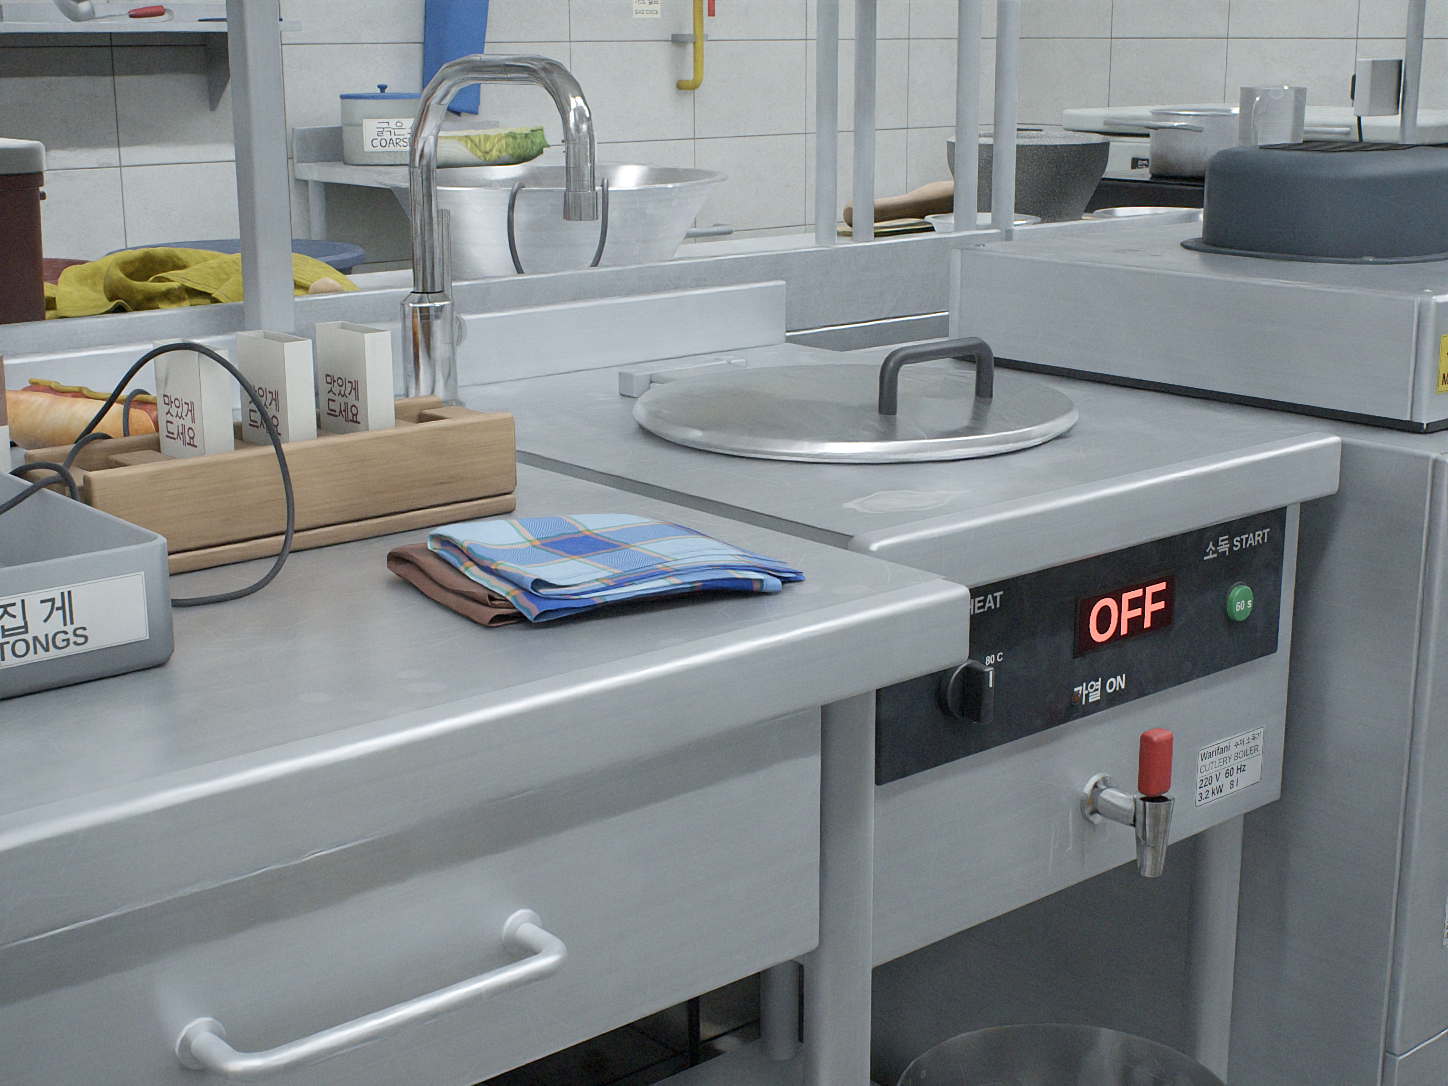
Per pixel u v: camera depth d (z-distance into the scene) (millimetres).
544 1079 2263
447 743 868
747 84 5456
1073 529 1281
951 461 1381
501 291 1747
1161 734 1345
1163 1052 1551
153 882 787
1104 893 1751
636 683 932
